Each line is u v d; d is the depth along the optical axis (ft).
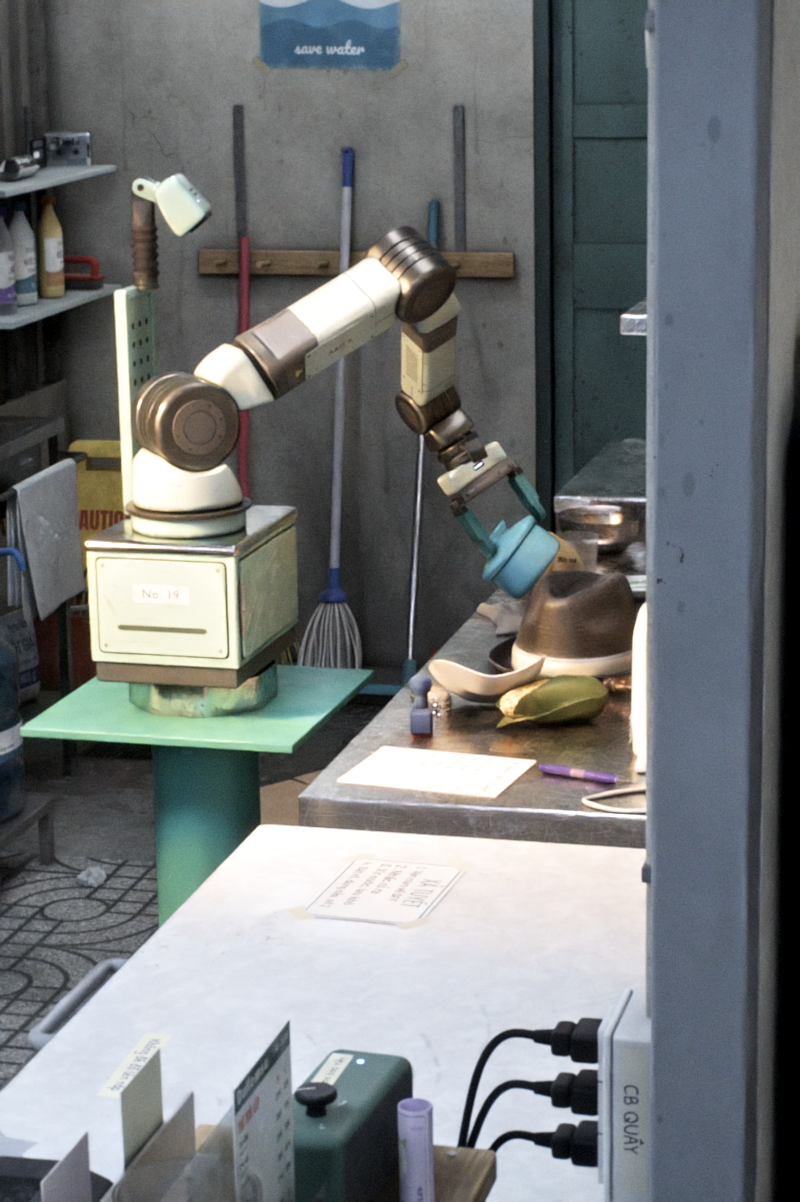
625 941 8.874
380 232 22.368
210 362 11.527
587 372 22.340
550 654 11.981
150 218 11.720
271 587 11.710
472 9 21.749
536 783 10.557
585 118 21.832
